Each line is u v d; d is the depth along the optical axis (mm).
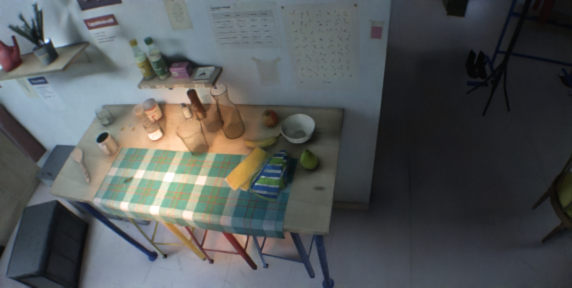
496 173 2404
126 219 2112
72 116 1646
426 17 3952
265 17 1075
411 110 2833
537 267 1921
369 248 2058
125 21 1086
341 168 1850
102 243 2042
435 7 4161
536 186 2321
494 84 2690
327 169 1220
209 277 1930
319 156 1258
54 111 1613
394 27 3758
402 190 2324
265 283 1917
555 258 1950
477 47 3522
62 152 1863
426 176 2396
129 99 1491
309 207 1121
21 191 2110
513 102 2924
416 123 2734
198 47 1203
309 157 1162
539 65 3355
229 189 1168
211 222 1096
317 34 1126
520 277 1889
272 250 2053
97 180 1197
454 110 2837
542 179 2361
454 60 3332
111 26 1099
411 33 3672
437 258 2003
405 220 2177
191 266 1971
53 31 1099
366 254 2033
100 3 1001
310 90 1369
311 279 1935
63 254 1749
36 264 1488
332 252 2045
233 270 1964
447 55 3390
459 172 2415
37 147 1937
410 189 2328
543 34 3857
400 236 2105
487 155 2515
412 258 2009
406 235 2109
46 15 1020
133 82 1385
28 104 1563
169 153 1280
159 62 1175
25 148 1835
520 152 2534
